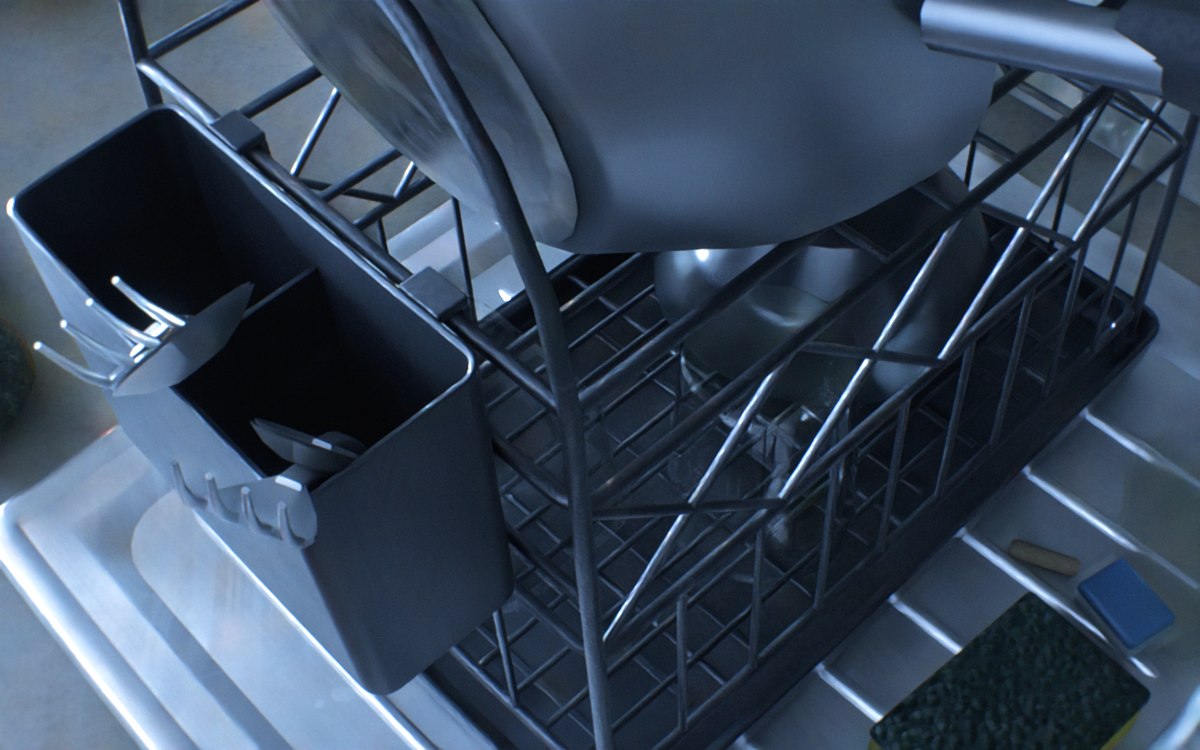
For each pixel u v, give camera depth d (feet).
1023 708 1.805
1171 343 2.297
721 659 1.971
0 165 2.648
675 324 1.245
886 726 1.797
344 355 1.456
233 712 1.929
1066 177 2.161
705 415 1.357
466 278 2.115
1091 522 2.105
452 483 1.264
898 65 1.035
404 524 1.246
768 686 1.944
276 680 1.982
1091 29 0.932
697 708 1.926
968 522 2.021
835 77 1.022
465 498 1.293
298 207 1.327
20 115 2.737
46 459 2.212
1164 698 1.924
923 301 2.053
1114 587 1.974
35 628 2.021
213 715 1.925
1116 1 1.515
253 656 2.006
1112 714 1.793
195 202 1.524
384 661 1.353
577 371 2.291
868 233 2.021
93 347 1.053
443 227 2.486
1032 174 2.547
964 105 1.122
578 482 1.248
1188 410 2.230
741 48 0.992
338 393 1.485
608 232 1.177
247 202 1.415
